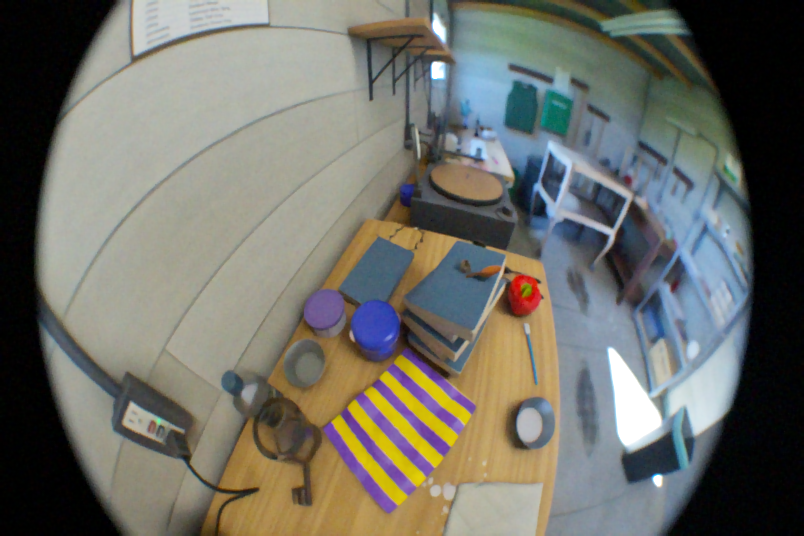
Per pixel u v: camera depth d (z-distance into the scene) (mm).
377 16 402
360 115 511
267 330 350
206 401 203
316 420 296
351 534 169
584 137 1717
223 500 153
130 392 63
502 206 636
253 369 316
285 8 169
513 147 2323
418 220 702
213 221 208
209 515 115
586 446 675
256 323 319
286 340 412
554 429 229
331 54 320
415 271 521
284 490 204
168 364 143
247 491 142
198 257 193
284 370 327
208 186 187
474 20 1455
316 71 304
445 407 308
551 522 433
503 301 451
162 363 134
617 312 1287
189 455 106
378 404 305
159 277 135
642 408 608
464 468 239
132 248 94
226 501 152
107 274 60
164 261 141
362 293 449
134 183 83
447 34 1510
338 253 580
